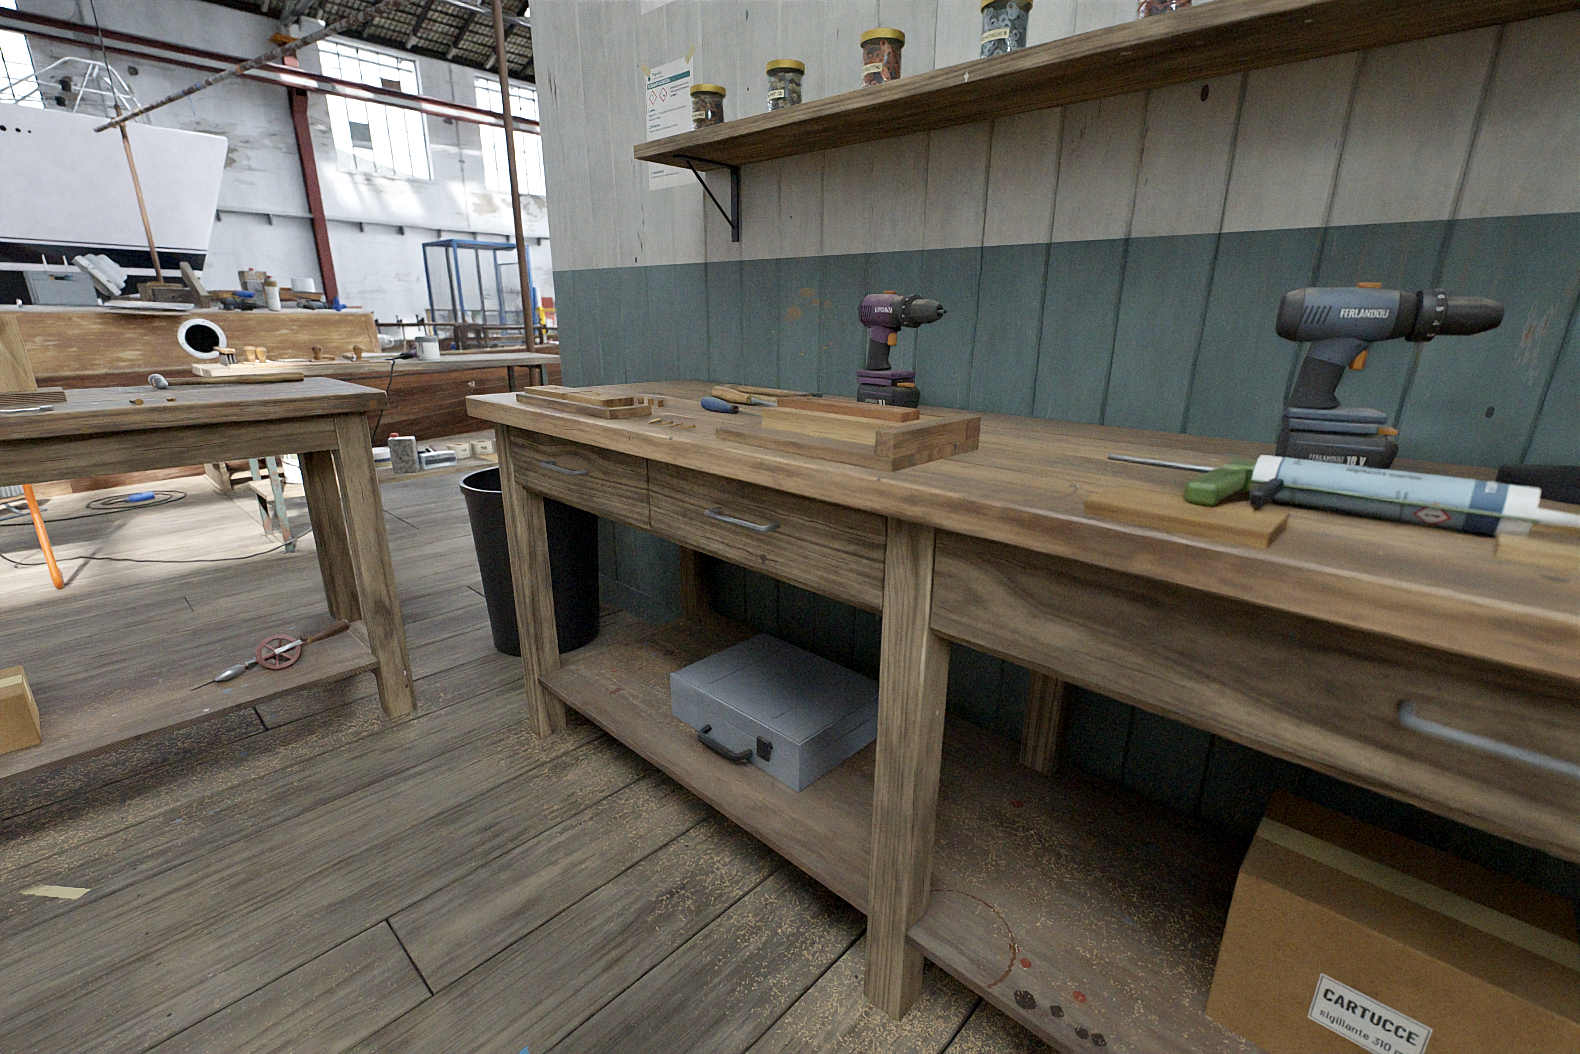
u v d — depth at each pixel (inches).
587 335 94.43
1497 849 41.13
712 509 44.15
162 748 70.03
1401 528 26.57
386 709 75.54
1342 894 32.77
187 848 57.20
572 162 88.39
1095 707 56.31
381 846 57.60
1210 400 46.21
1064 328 51.60
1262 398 44.24
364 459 68.17
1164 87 44.24
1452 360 38.01
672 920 50.94
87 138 394.57
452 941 49.03
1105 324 49.62
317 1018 43.65
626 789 64.78
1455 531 26.27
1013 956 40.24
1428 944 30.20
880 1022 43.78
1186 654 27.31
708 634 79.88
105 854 56.48
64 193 394.26
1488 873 34.11
